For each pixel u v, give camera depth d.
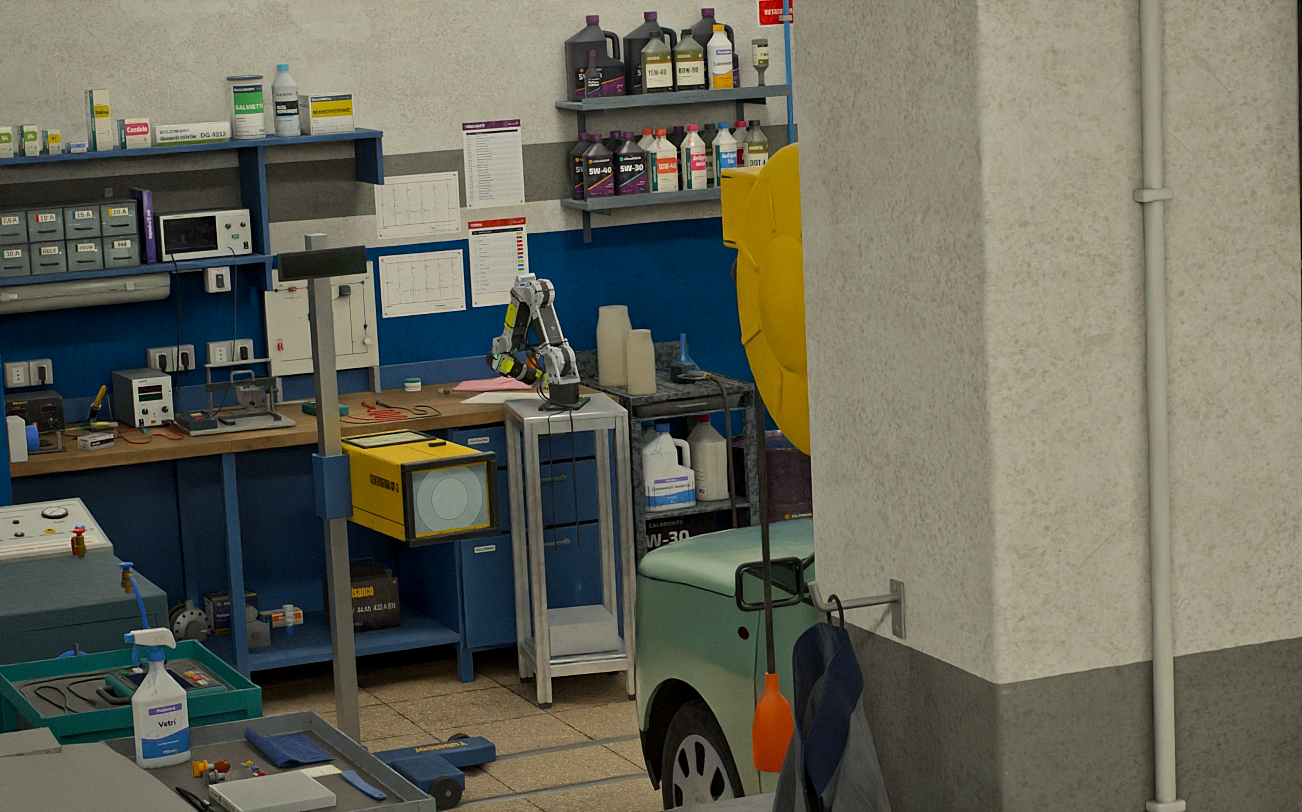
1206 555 3.055
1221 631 3.074
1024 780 3.007
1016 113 2.901
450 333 10.486
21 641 6.851
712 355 10.885
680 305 10.810
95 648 6.920
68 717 6.138
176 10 9.961
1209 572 3.059
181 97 10.007
